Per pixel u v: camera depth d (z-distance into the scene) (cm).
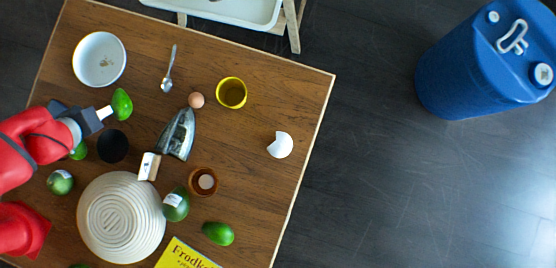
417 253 190.1
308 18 197.0
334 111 194.3
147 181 118.9
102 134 113.9
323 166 192.9
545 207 190.4
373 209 191.6
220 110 120.4
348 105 194.4
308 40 196.3
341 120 194.0
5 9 199.5
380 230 190.9
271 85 120.7
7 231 103.3
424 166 192.4
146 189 116.2
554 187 190.8
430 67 169.5
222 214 118.8
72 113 97.1
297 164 119.3
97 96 121.1
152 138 120.2
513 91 127.7
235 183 119.2
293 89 120.5
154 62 121.5
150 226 113.2
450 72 149.9
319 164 193.0
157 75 121.3
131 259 114.4
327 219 191.5
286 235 191.3
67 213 119.2
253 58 121.2
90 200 111.9
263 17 122.9
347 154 193.1
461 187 191.6
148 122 120.5
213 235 112.9
